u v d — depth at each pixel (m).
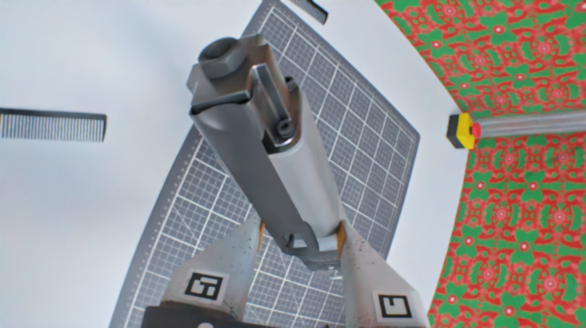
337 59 0.542
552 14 0.443
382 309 0.121
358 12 0.586
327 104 0.524
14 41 0.260
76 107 0.306
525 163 0.704
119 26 0.333
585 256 0.506
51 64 0.285
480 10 0.517
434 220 0.733
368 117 0.585
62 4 0.288
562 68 0.529
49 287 0.276
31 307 0.263
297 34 0.491
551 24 0.460
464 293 0.682
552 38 0.483
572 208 0.562
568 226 0.554
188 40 0.388
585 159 0.579
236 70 0.107
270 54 0.111
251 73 0.105
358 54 0.579
